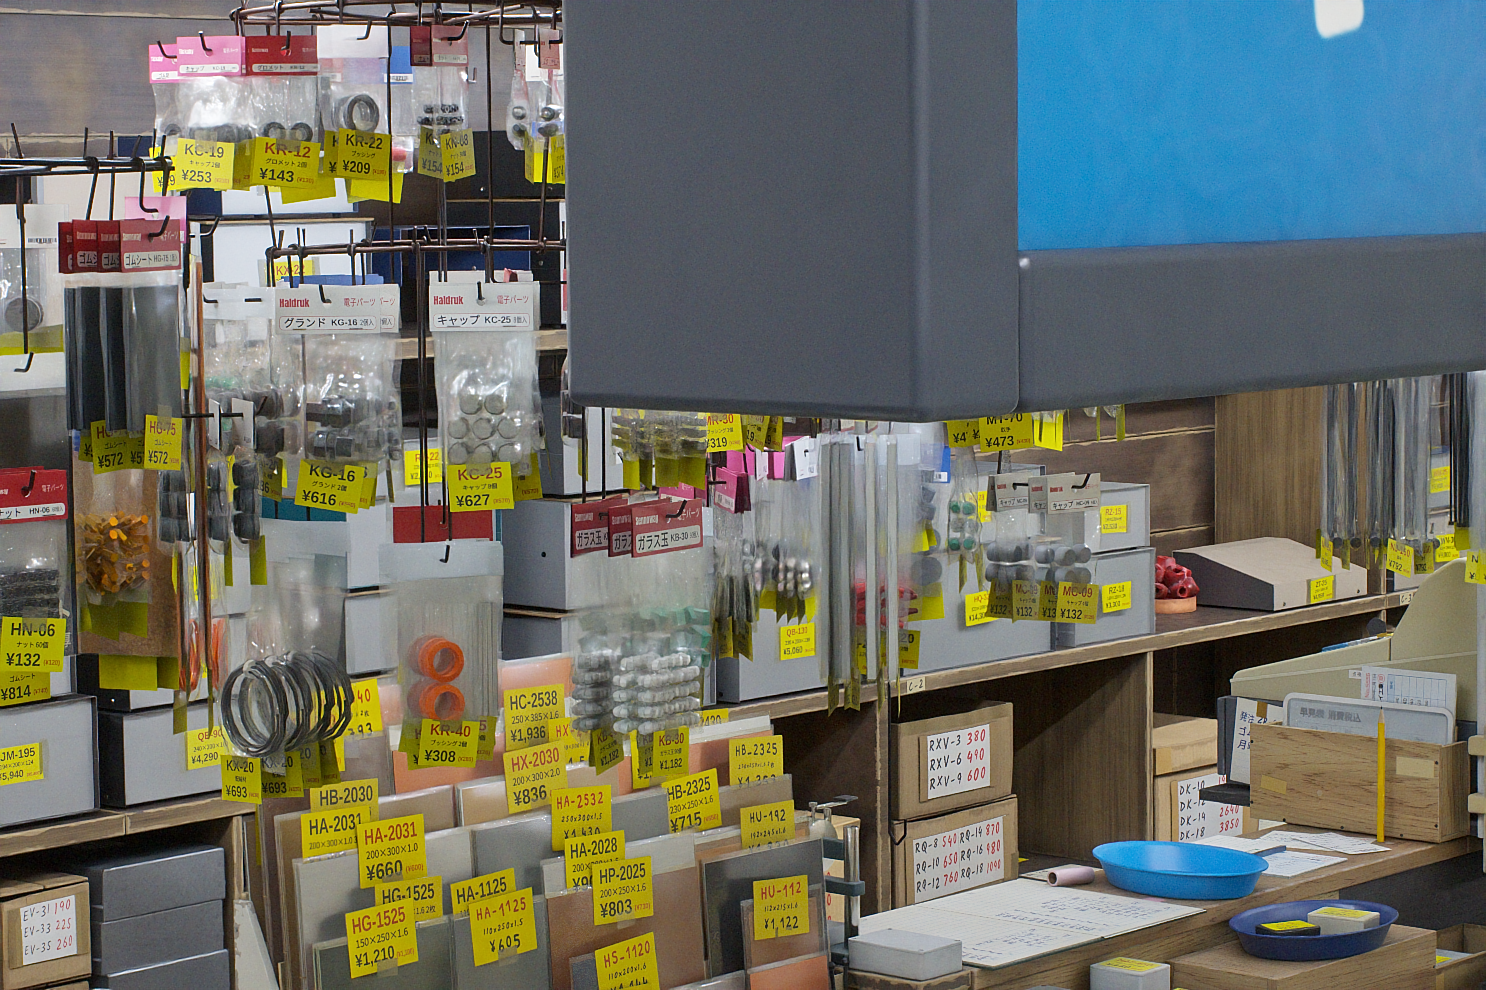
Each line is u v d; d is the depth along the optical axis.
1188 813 5.146
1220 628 5.164
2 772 3.628
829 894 4.574
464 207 4.263
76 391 2.283
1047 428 3.208
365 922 3.133
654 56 0.600
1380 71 0.671
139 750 3.755
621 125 0.607
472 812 3.283
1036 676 5.177
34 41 3.986
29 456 2.356
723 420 2.976
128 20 4.080
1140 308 0.610
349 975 3.120
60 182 3.637
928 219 0.567
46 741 3.667
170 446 2.304
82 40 4.034
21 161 2.262
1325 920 3.903
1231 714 4.520
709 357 0.597
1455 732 4.264
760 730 3.610
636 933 3.386
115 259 2.270
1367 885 4.126
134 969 3.753
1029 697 5.188
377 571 3.988
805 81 0.579
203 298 2.656
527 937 3.276
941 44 0.566
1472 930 4.256
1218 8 0.631
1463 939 4.265
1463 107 0.693
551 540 4.197
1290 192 0.651
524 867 3.304
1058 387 0.594
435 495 4.047
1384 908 3.946
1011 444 2.936
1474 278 0.689
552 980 3.305
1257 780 4.384
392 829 3.184
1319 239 0.654
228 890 3.849
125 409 2.283
